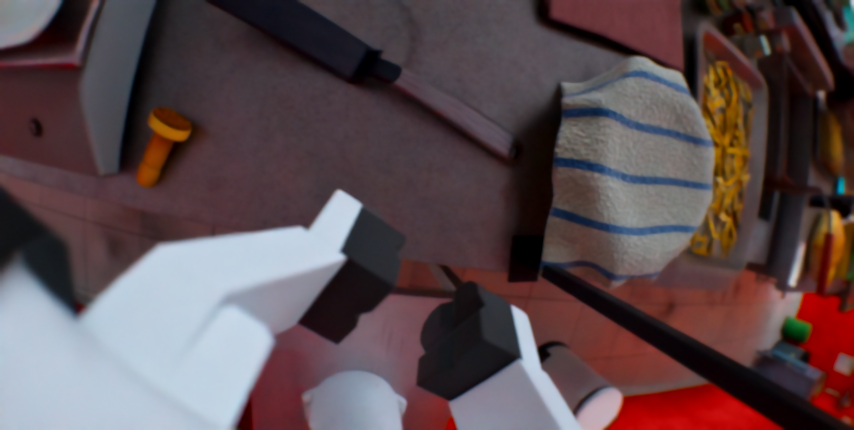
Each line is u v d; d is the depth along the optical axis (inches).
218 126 10.54
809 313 78.24
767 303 79.06
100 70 7.22
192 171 10.57
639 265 10.98
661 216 11.31
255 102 10.67
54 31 5.39
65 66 5.75
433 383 2.18
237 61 10.34
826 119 16.95
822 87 14.86
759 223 20.74
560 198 11.09
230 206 10.98
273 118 10.86
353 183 11.62
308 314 1.97
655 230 11.19
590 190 10.21
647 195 11.11
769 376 72.33
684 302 65.80
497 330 2.09
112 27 7.09
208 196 10.79
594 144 10.00
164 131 8.88
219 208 10.92
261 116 10.78
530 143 12.54
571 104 10.63
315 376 20.34
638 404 58.43
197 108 10.31
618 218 10.45
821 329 69.26
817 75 14.15
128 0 7.33
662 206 11.32
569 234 11.00
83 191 9.70
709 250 15.18
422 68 11.48
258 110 10.73
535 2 11.82
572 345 60.08
